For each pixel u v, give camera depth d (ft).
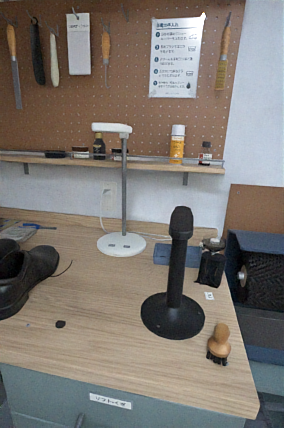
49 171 3.259
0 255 2.194
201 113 2.603
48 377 1.386
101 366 1.298
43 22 2.605
